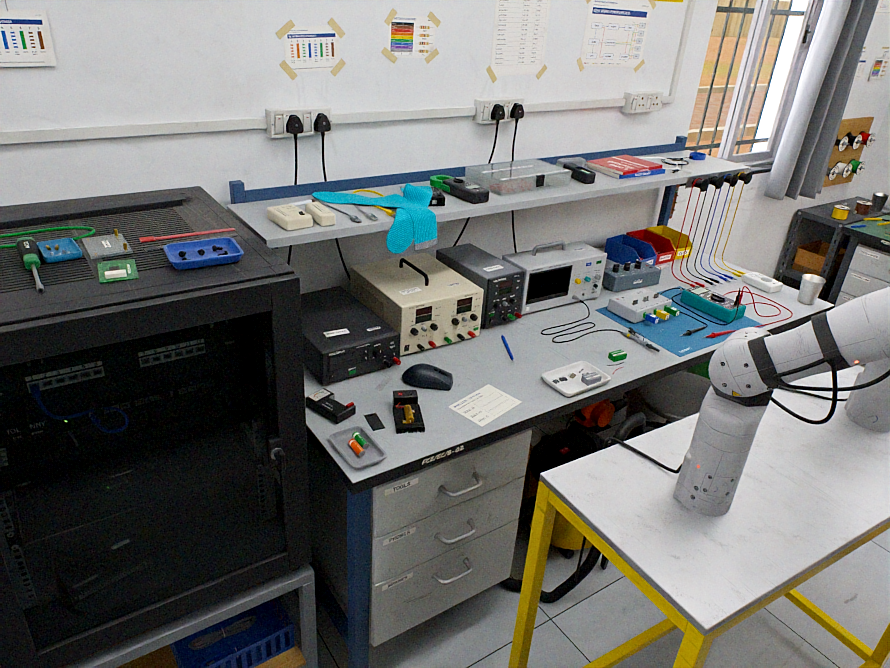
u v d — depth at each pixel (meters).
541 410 1.586
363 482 1.336
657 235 2.548
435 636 1.901
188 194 1.552
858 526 1.158
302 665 1.663
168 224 1.370
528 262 1.996
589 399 1.660
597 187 2.011
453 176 2.006
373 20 1.733
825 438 1.385
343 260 1.948
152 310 1.065
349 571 1.548
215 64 1.567
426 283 1.808
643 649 1.905
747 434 1.077
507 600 2.027
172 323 1.093
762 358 0.987
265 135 1.704
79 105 1.450
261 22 1.584
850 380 1.605
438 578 1.659
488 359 1.783
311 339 1.626
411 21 1.791
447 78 1.927
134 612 1.310
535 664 1.843
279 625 1.744
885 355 0.897
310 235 1.519
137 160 1.562
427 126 1.958
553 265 1.996
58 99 1.424
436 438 1.465
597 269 2.109
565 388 1.673
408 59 1.834
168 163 1.602
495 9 1.917
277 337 1.216
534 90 2.120
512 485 1.697
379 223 1.609
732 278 2.387
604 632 1.948
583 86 2.226
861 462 1.320
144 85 1.504
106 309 1.035
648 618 2.000
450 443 1.453
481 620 1.958
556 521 2.111
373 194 1.809
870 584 2.171
